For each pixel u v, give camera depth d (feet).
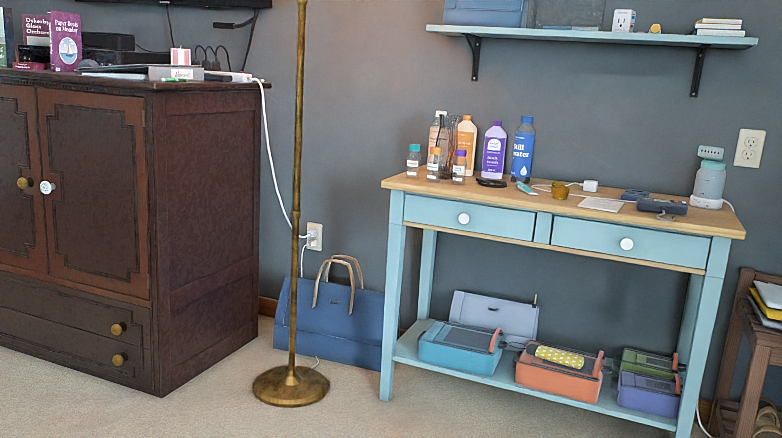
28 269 7.062
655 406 5.859
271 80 8.130
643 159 6.572
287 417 6.417
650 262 5.487
